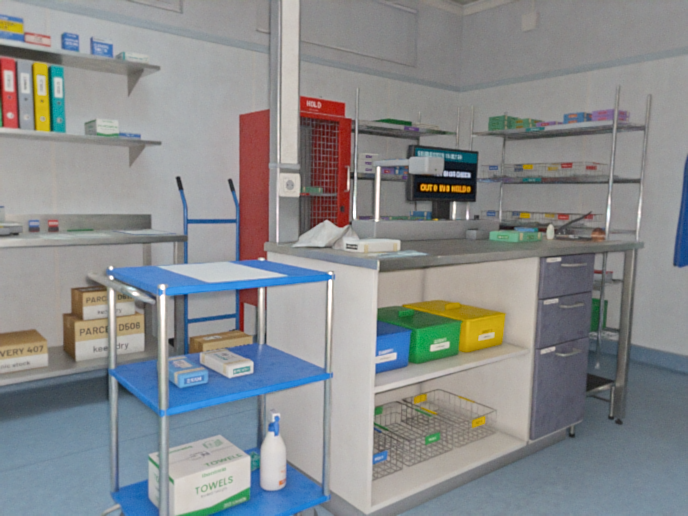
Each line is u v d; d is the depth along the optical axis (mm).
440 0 4784
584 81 4152
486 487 2159
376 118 4475
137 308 3445
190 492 1630
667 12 3704
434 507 2011
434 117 4880
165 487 1455
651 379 3541
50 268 3126
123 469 2235
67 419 2709
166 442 1445
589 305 2474
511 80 4620
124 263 3370
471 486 2164
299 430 2049
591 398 3168
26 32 2759
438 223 2526
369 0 4410
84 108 3153
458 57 4992
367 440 1752
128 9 3246
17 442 2457
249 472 1751
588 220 4178
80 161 3166
